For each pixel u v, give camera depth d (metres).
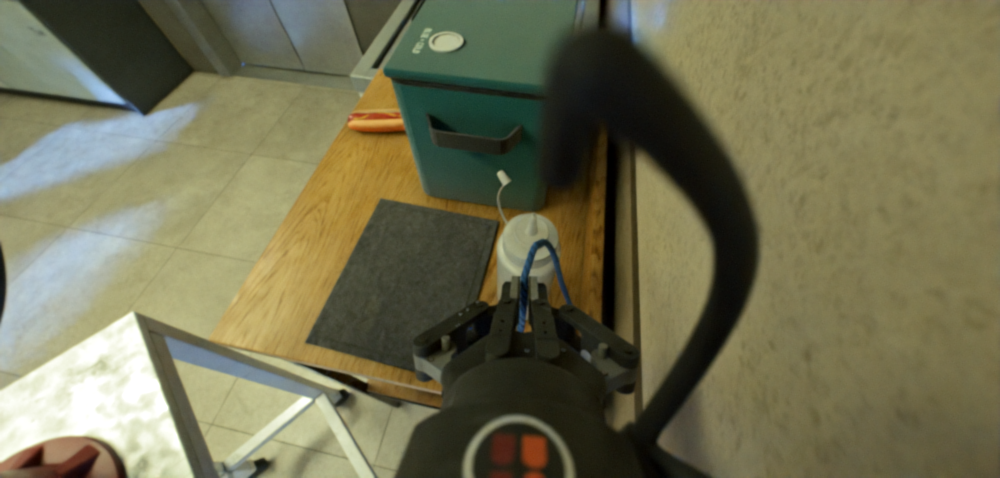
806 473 0.129
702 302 0.224
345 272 0.507
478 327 0.229
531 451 0.074
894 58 0.121
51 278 1.510
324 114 2.075
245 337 0.461
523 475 0.069
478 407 0.087
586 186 0.594
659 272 0.305
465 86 0.401
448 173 0.522
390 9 1.727
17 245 1.603
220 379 1.279
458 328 0.209
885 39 0.125
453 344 0.205
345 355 0.447
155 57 2.091
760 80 0.199
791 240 0.155
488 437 0.078
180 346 0.592
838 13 0.149
